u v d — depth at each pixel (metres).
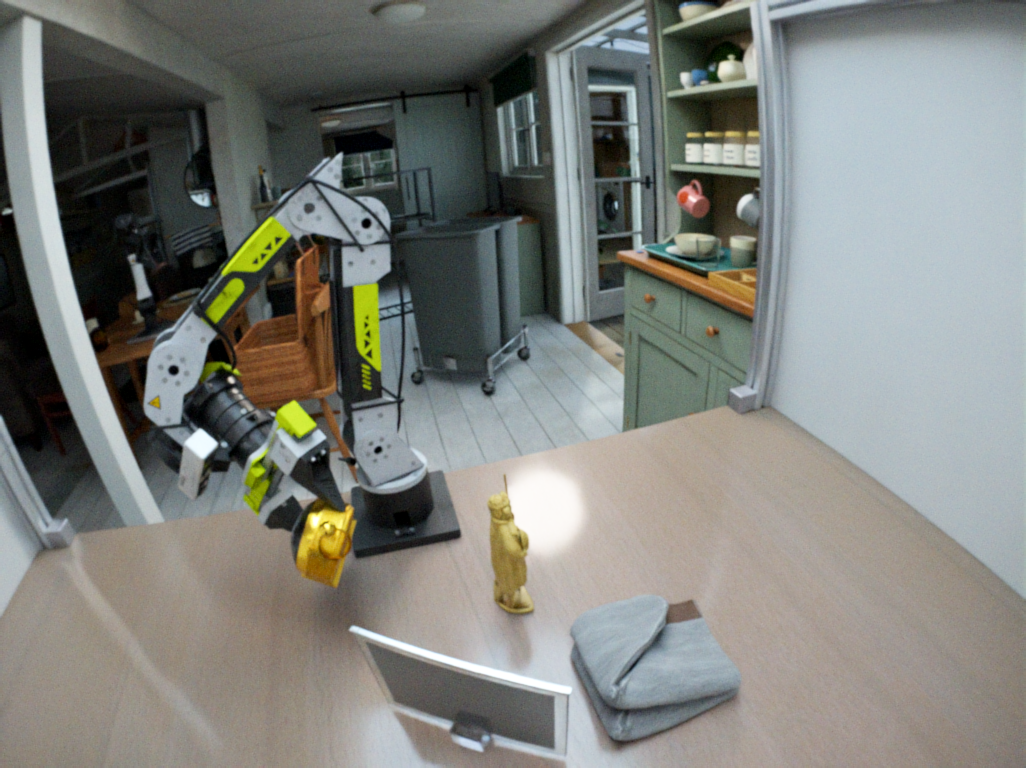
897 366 0.550
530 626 0.487
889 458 0.582
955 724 0.257
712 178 1.609
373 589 0.548
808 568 0.496
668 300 1.464
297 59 2.594
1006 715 0.233
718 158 1.365
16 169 0.731
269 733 0.364
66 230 4.056
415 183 3.828
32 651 0.392
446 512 0.651
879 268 0.551
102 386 1.076
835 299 0.648
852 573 0.471
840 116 0.536
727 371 1.236
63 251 0.915
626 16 1.952
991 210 0.355
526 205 3.931
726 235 1.622
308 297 1.862
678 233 1.665
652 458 0.746
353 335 0.521
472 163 4.910
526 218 3.625
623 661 0.372
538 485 0.715
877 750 0.273
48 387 2.223
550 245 3.588
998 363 0.387
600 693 0.362
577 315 3.606
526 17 2.388
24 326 3.282
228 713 0.379
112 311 5.115
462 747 0.361
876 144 0.494
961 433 0.452
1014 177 0.310
